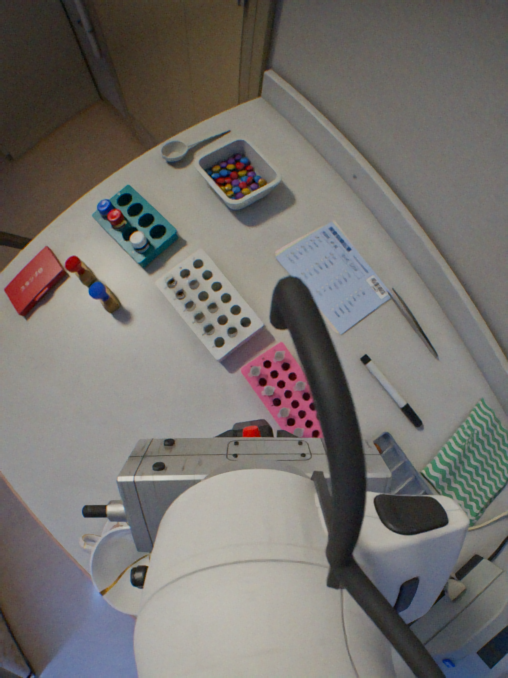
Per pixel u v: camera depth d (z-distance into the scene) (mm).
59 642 1150
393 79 218
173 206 348
